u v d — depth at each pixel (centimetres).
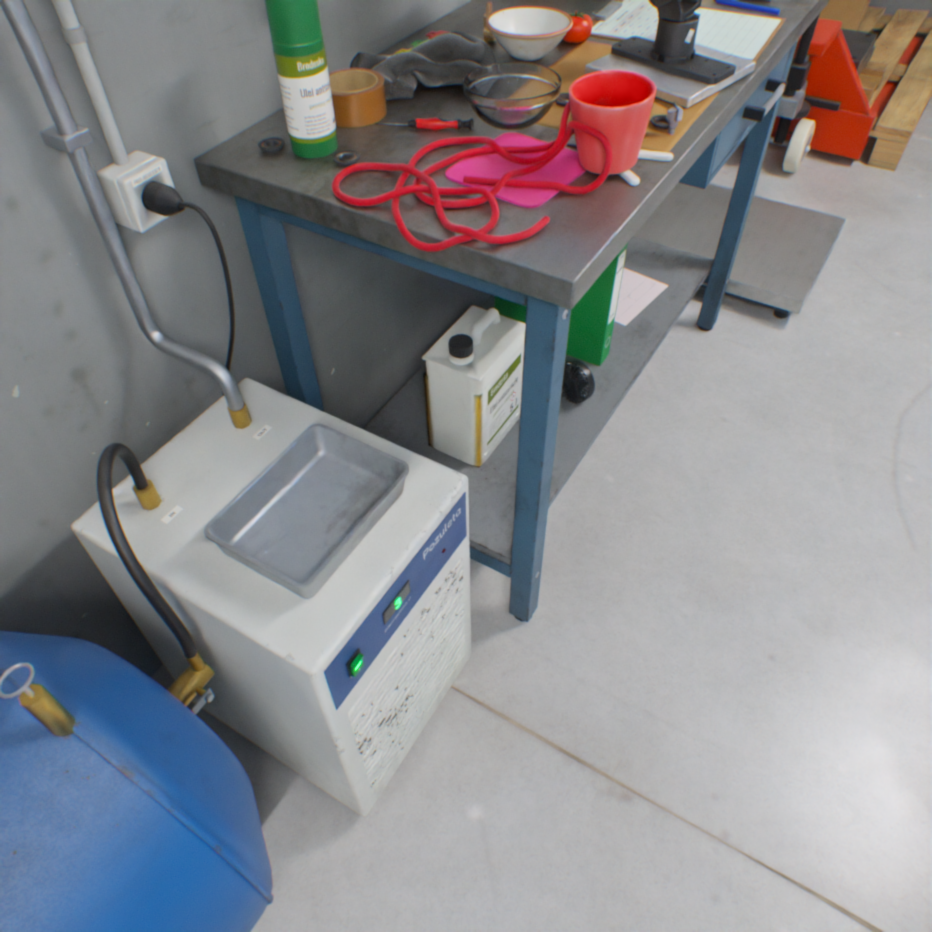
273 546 96.6
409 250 95.3
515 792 130.3
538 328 96.4
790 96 248.6
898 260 234.6
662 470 178.7
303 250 135.2
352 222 97.5
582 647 148.3
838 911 117.4
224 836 75.9
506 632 150.7
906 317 215.6
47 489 107.2
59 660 78.6
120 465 117.4
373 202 95.6
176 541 97.7
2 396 95.5
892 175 270.1
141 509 101.4
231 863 75.7
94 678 78.3
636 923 116.8
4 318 91.7
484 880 121.3
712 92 115.7
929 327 212.5
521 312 175.4
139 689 81.3
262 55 110.2
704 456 181.4
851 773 131.3
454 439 150.7
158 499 101.4
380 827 126.9
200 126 105.7
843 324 213.9
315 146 103.9
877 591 155.6
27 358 96.5
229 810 79.2
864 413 190.1
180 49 98.2
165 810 71.4
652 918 117.2
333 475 104.5
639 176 100.4
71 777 68.4
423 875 121.9
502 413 151.5
